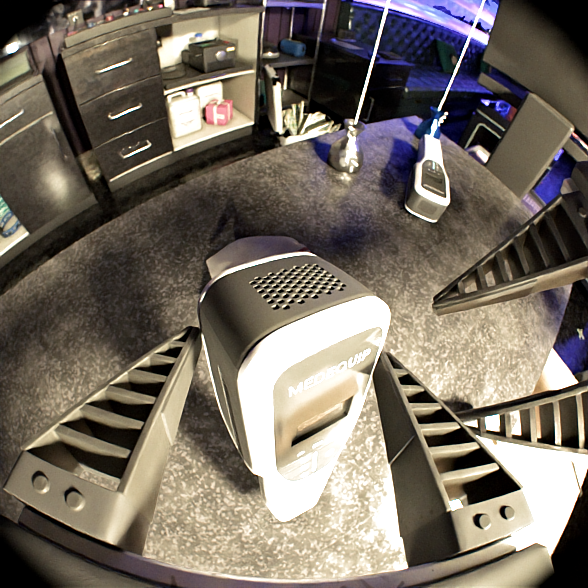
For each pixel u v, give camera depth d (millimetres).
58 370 263
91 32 609
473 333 346
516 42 361
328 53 1492
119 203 1352
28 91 594
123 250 352
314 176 456
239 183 430
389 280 371
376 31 1717
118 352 287
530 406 72
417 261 393
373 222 419
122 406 72
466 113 2680
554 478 377
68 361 271
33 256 1139
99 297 315
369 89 1485
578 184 79
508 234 462
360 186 457
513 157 547
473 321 355
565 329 1277
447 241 422
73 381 261
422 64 2240
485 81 538
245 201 412
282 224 397
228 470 245
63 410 243
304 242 385
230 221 391
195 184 422
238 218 395
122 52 769
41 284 311
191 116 1406
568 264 73
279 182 439
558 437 61
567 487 361
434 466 63
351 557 207
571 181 82
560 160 2878
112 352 286
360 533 222
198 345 107
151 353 89
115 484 217
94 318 302
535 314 377
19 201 904
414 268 386
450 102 2201
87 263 336
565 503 341
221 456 252
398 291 364
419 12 1806
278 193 427
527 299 389
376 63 1298
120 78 868
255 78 1335
